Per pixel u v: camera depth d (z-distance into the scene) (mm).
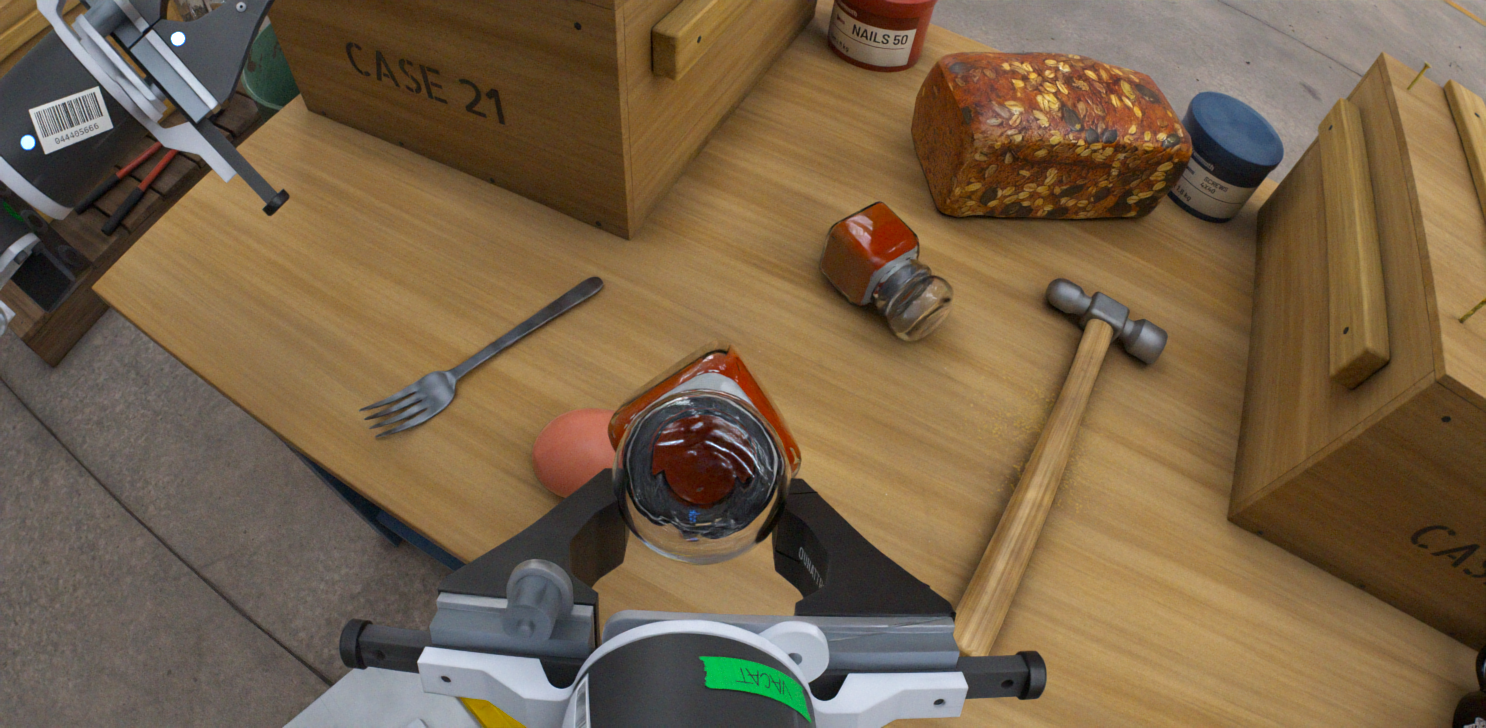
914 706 170
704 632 151
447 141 609
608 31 437
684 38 477
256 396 506
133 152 1426
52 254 266
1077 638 466
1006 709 439
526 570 172
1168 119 590
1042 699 443
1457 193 418
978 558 492
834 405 545
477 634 169
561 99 506
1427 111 475
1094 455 540
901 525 500
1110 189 628
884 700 164
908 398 553
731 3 521
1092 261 644
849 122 710
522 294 573
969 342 584
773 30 700
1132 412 563
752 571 476
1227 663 459
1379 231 447
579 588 186
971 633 440
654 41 479
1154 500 524
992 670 176
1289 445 471
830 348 570
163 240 575
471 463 497
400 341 542
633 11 441
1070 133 569
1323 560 493
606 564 235
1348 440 399
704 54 575
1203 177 658
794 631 157
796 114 709
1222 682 452
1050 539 502
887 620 183
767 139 686
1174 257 660
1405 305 386
